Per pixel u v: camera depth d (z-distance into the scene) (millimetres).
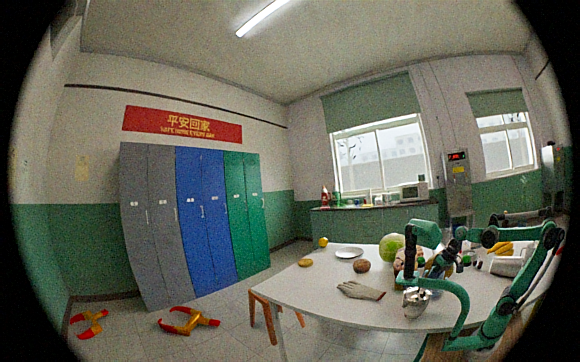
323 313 503
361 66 2682
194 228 1707
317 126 3626
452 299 321
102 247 1049
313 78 3102
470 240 265
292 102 3972
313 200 3678
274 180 3551
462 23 954
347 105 3183
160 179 1480
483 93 1478
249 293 1164
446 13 956
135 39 1182
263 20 1611
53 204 548
